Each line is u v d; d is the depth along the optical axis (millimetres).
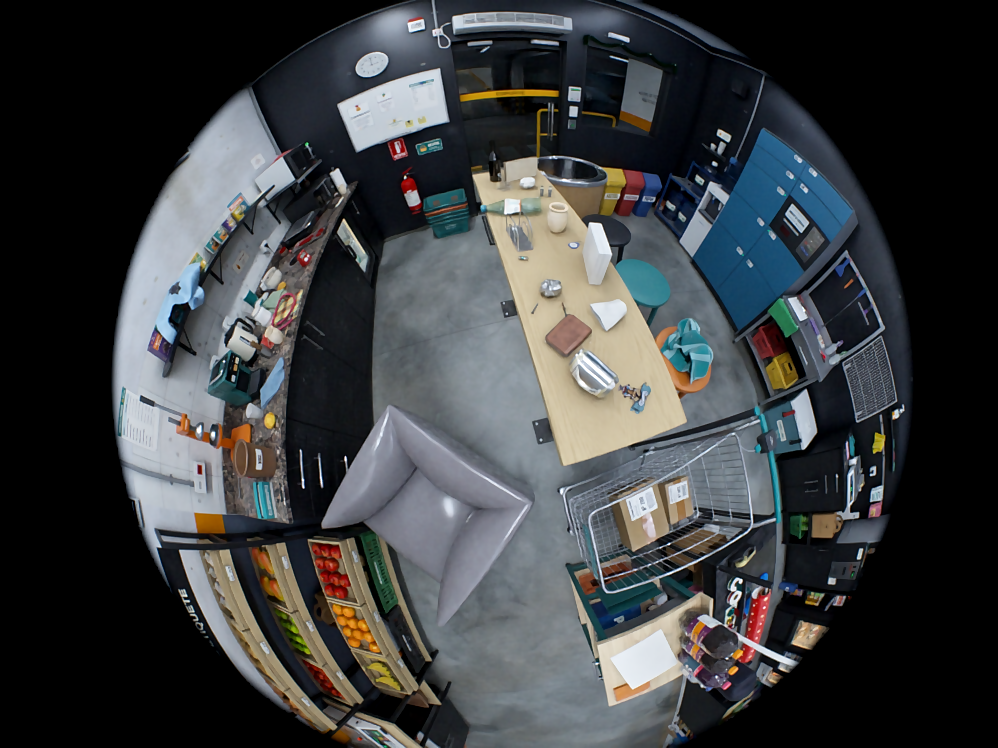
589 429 516
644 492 826
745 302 1488
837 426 711
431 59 559
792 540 856
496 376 1692
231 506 516
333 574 741
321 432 984
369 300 1814
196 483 327
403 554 911
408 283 2043
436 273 2063
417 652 821
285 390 760
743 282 1436
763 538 559
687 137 1318
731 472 1343
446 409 1624
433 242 2238
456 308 1907
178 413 277
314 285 1060
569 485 1385
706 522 778
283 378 757
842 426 644
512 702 718
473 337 1805
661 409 522
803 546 658
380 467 851
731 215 1236
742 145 757
